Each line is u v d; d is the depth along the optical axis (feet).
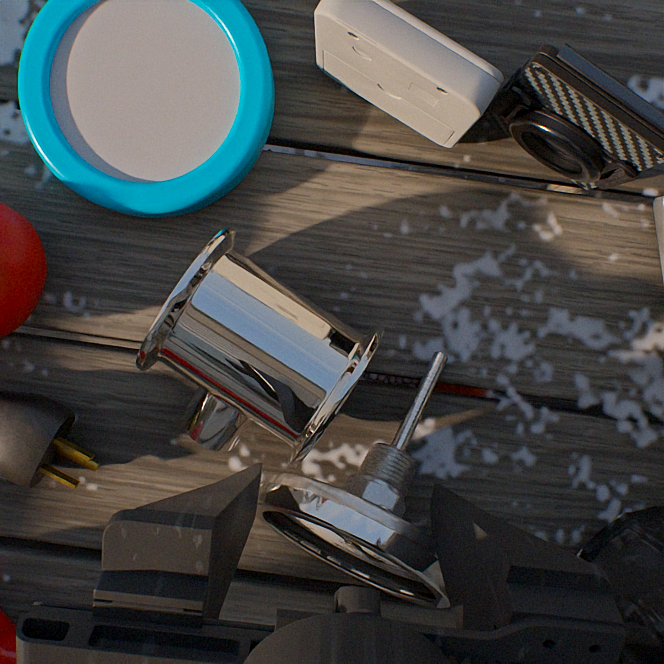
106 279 1.136
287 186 1.128
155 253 1.134
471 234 1.131
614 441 1.148
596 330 1.138
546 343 1.140
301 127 1.123
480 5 1.113
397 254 1.133
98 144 1.071
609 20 1.114
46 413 1.074
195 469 1.152
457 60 0.867
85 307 1.139
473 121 0.923
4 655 1.064
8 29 1.115
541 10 1.113
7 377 1.145
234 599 1.163
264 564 1.160
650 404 1.145
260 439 1.149
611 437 1.148
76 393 1.146
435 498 0.958
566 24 1.114
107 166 1.073
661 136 0.843
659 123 0.839
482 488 1.152
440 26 1.115
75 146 1.071
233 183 1.095
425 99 0.949
